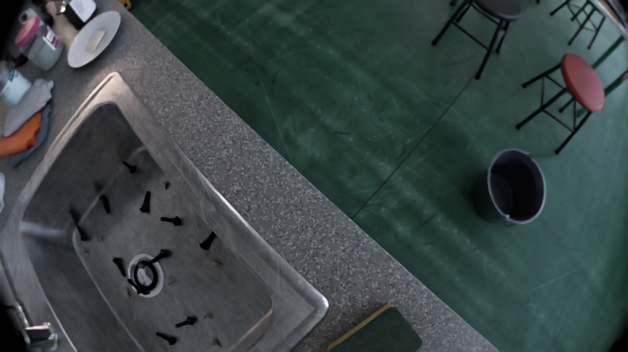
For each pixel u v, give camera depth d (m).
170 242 0.541
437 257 1.230
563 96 1.458
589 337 1.049
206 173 0.400
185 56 1.530
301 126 1.397
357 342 0.311
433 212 1.283
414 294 0.355
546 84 1.477
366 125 1.395
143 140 0.413
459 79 1.468
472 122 1.399
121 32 0.485
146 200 0.555
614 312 1.068
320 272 0.365
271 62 1.498
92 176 0.521
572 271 1.173
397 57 1.501
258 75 1.477
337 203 1.300
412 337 0.311
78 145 0.447
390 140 1.374
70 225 0.527
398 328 0.314
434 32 1.556
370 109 1.417
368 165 1.344
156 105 0.432
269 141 1.379
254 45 1.533
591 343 1.034
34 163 0.411
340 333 0.343
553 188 1.300
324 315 0.347
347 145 1.370
